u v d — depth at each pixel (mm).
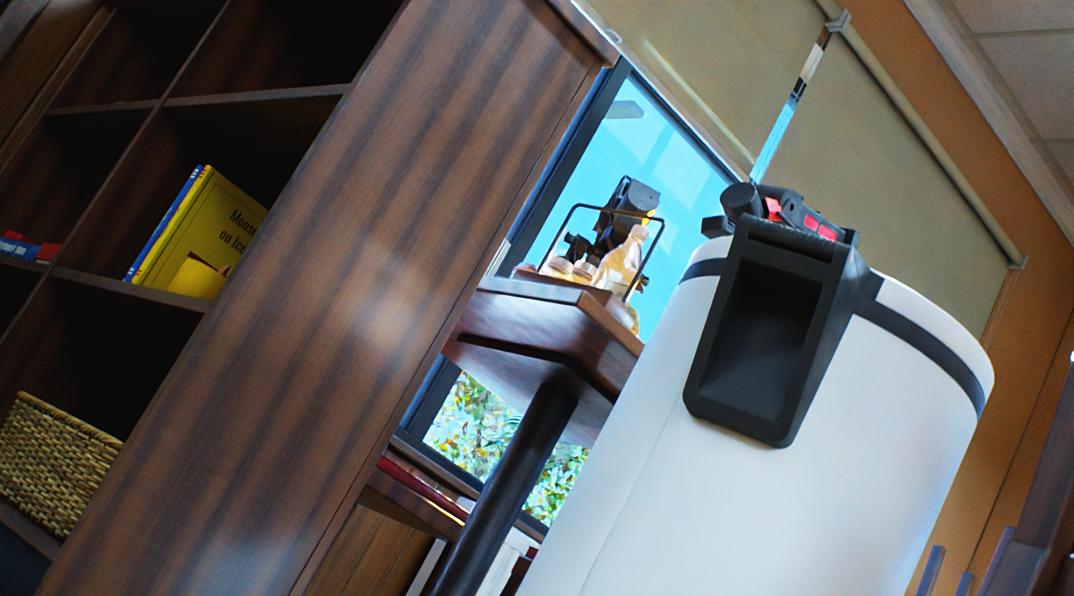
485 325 2199
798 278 1141
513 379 2391
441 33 1622
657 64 3512
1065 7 3960
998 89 4527
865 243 4161
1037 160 4770
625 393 1300
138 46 2578
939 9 4284
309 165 1522
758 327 1185
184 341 1813
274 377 1519
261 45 2109
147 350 2033
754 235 1158
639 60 3458
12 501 1643
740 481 1147
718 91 3670
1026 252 4869
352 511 2809
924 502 1204
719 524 1135
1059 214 4965
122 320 1965
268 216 1506
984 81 4501
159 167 2018
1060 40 4114
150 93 2604
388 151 1589
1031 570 827
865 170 4132
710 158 3987
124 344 2008
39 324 1920
